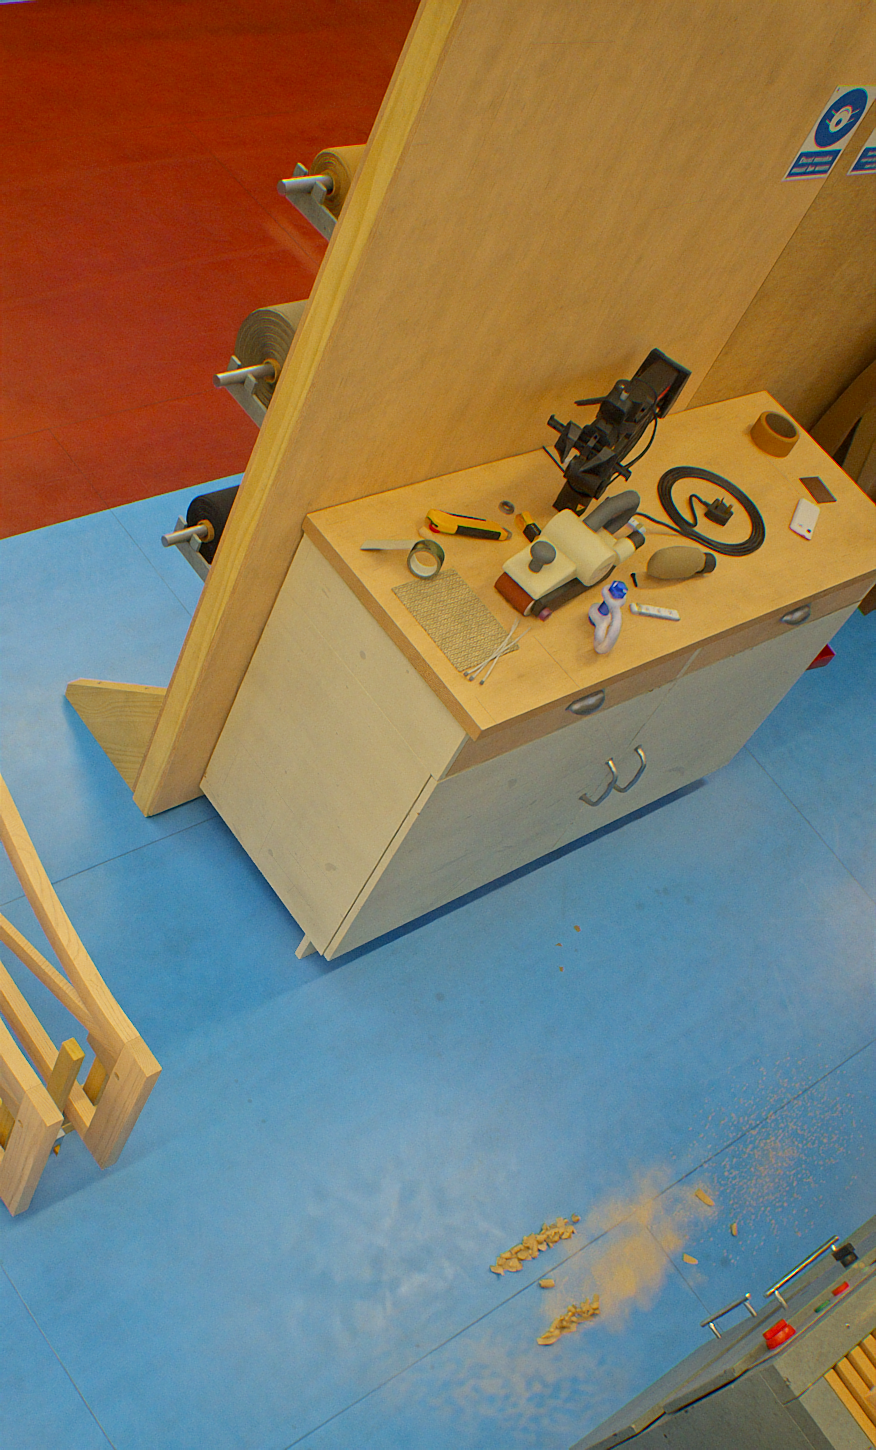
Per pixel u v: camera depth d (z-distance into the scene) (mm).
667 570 2857
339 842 3052
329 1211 3055
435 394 2645
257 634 2999
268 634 2978
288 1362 2870
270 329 2834
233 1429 2775
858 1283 2278
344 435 2591
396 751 2799
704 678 3174
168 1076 3108
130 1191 2958
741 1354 2299
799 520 3146
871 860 4022
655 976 3600
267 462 2596
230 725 3208
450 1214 3127
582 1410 2984
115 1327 2812
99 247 4446
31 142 4649
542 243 2439
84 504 3864
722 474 3171
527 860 3529
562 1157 3272
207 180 4793
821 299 3184
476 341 2577
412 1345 2957
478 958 3479
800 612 3147
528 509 2915
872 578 3312
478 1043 3361
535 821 3306
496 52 1987
